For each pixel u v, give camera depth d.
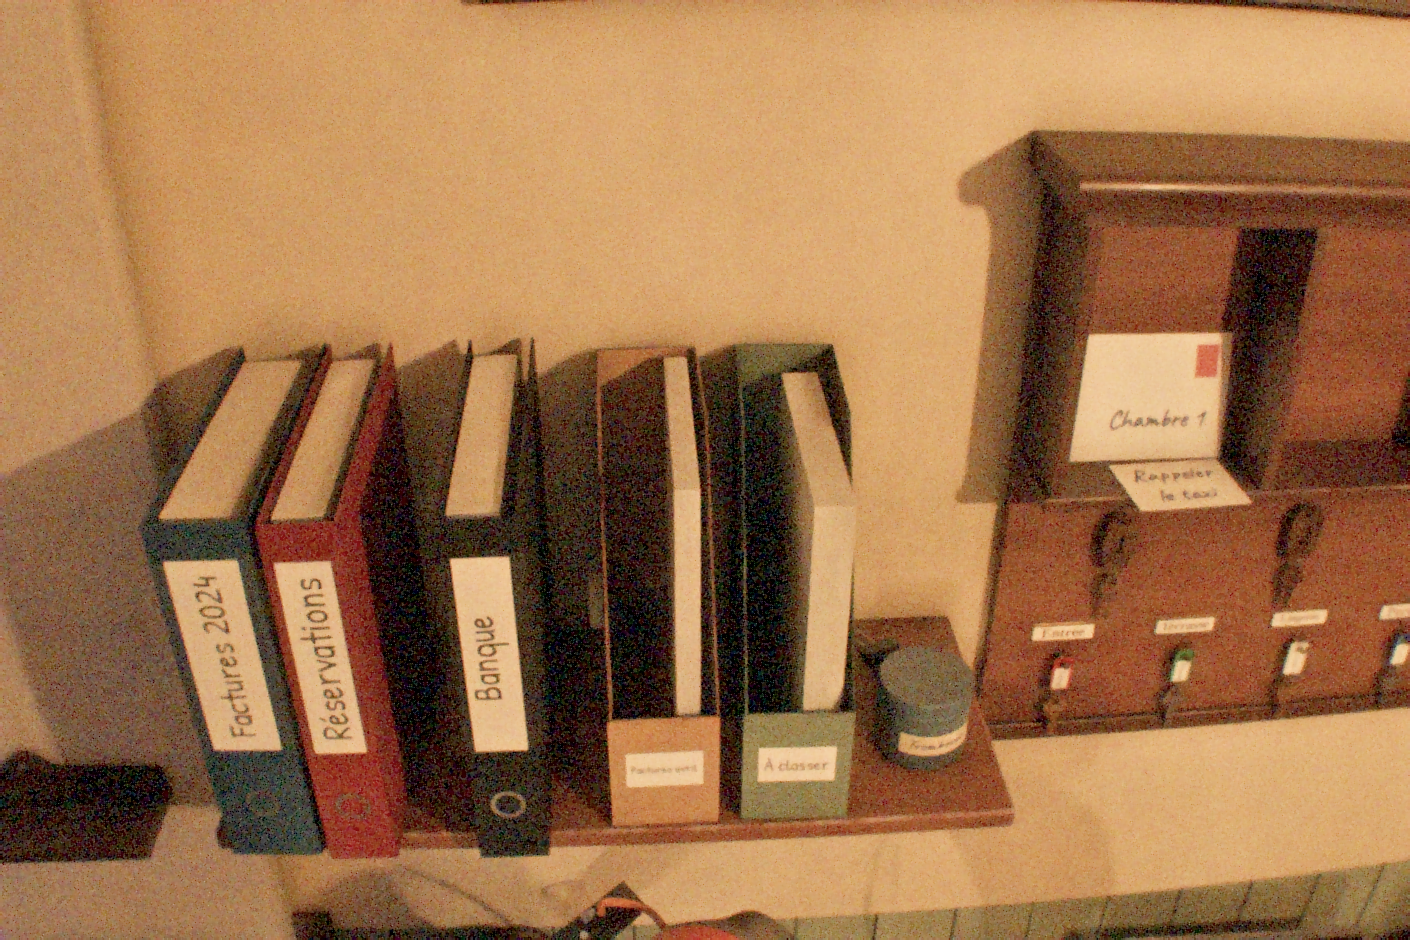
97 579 1.141
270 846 0.985
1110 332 1.087
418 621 1.151
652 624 1.228
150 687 1.206
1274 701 1.314
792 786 1.006
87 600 1.152
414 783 1.063
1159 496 1.068
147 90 0.970
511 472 0.961
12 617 1.160
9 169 0.944
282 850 0.987
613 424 1.117
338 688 0.899
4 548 1.121
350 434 0.955
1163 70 0.990
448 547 0.841
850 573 0.927
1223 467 1.109
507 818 0.969
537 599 0.989
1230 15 0.967
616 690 1.161
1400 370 1.115
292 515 0.857
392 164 1.011
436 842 1.018
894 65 0.985
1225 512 1.187
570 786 1.060
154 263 1.044
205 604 0.864
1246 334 1.089
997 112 1.006
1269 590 1.237
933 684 1.056
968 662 1.289
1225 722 1.314
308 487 0.888
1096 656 1.269
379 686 0.952
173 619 0.870
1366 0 0.935
